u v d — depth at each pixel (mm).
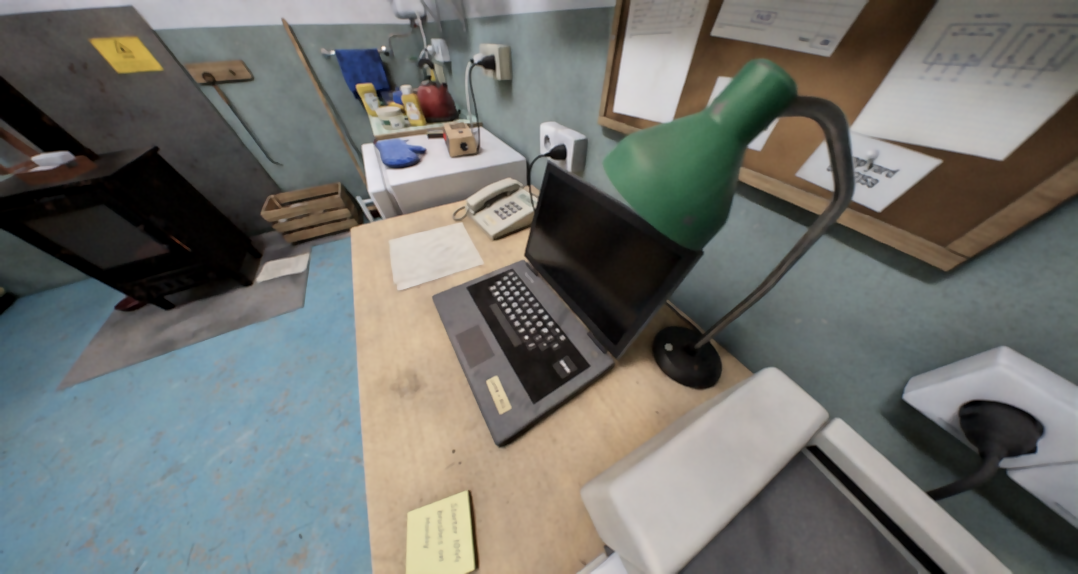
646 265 335
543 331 459
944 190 205
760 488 181
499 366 412
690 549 157
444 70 1396
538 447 354
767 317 388
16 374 1113
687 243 199
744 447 197
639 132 203
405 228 724
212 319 1362
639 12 370
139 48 1135
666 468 187
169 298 1460
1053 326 185
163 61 1197
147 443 947
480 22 831
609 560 263
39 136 933
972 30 166
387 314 510
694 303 503
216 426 1000
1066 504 181
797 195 292
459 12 943
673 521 166
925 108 197
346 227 1931
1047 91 151
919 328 253
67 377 1110
